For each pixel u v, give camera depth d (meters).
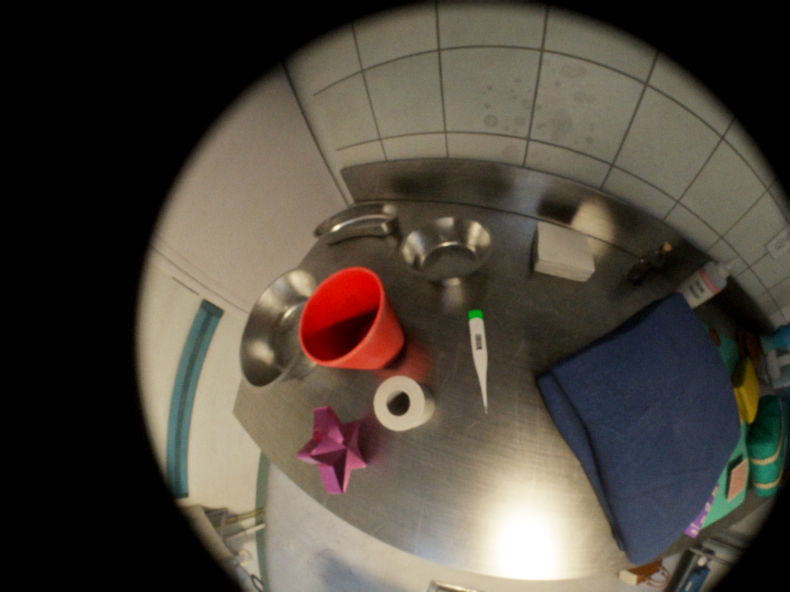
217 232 0.120
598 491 0.155
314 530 0.687
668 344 0.154
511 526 0.162
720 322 0.266
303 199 0.278
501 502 0.174
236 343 0.620
